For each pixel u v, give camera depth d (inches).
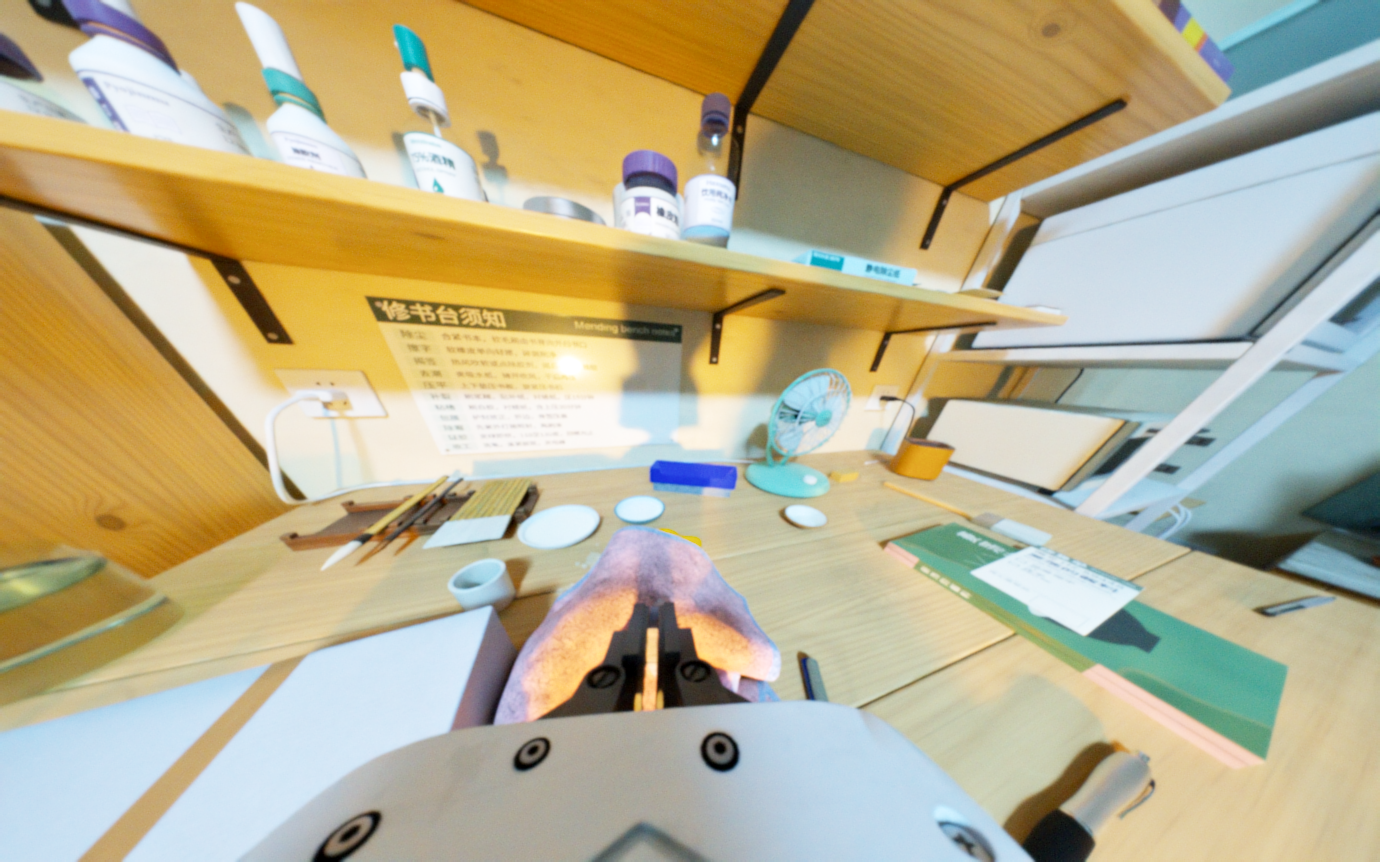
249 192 6.24
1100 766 5.84
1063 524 16.18
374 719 3.93
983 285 23.61
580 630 5.17
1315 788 5.83
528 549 12.03
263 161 5.91
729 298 13.92
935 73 11.41
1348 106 12.12
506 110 11.39
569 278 11.73
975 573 10.91
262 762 3.49
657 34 10.49
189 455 12.00
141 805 3.13
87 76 5.89
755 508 16.43
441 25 9.98
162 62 6.43
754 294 12.95
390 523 11.97
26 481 8.62
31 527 8.62
